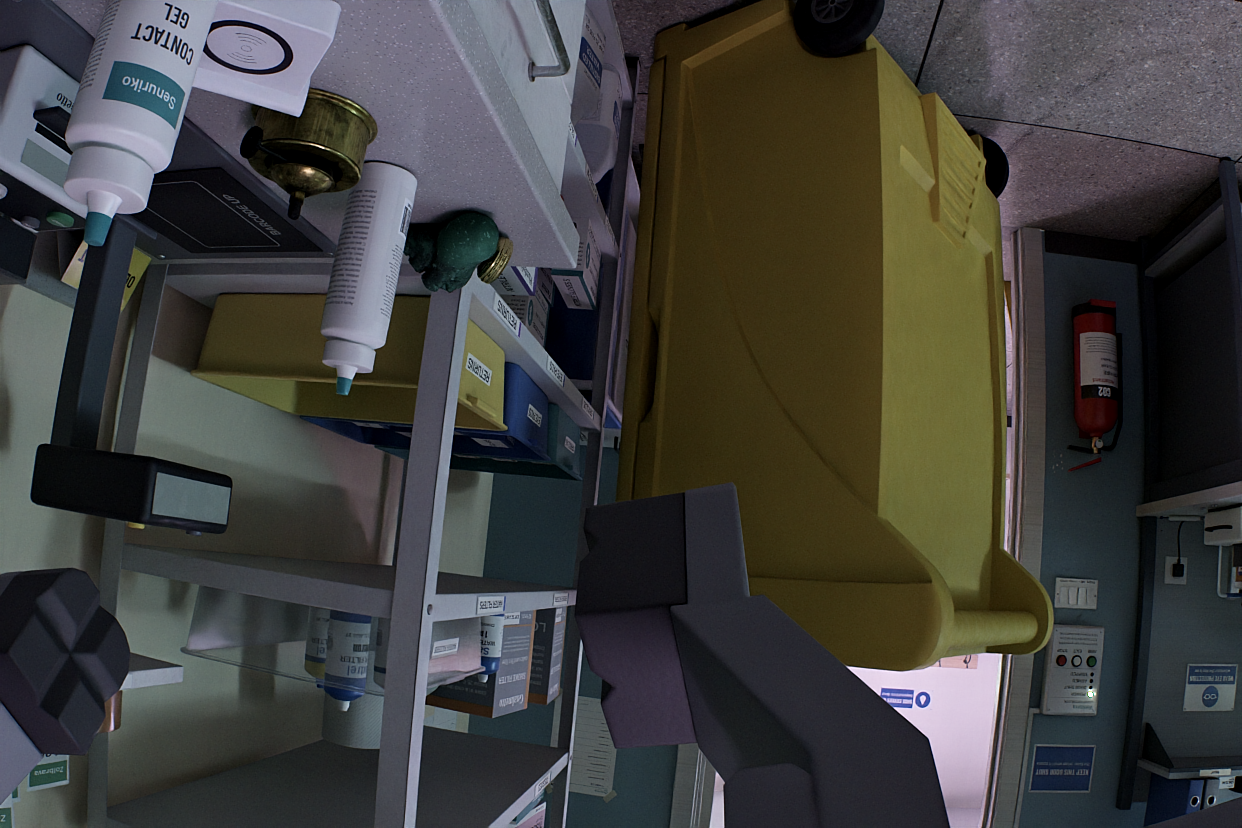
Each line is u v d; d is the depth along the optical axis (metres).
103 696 0.097
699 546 0.073
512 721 2.616
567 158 1.447
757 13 1.659
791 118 1.601
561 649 1.755
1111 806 2.268
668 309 1.708
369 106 0.558
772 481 1.483
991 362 1.920
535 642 1.638
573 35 0.862
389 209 0.643
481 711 1.419
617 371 2.364
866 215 1.453
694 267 1.689
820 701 0.056
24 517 0.846
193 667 1.202
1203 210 2.184
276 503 1.440
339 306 0.628
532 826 1.639
